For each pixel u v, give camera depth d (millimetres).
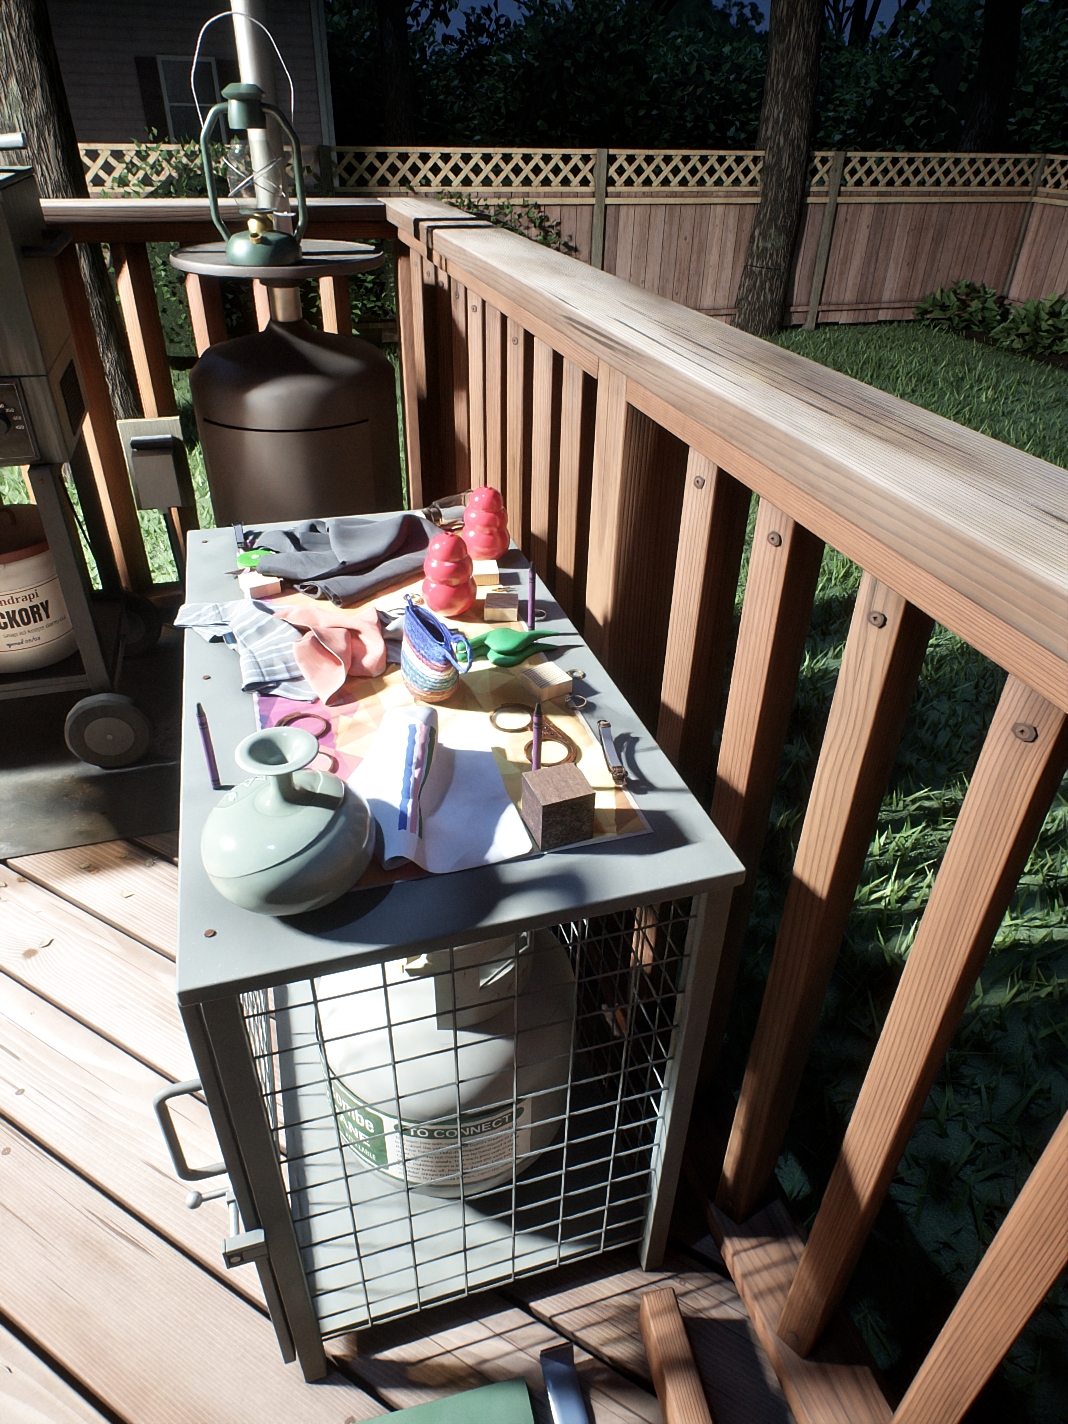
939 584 573
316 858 659
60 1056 1366
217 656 1027
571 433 1226
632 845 778
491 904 717
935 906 634
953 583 526
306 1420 996
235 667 1008
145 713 1911
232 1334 1064
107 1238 1150
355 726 915
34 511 1926
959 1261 1704
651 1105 1328
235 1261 832
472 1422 974
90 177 6768
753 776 913
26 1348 1048
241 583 1159
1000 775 563
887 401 736
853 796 736
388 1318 1025
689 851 773
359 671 987
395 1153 1014
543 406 1330
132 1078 1338
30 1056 1365
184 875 737
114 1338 1058
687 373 807
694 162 7959
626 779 854
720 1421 1002
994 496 557
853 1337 1000
